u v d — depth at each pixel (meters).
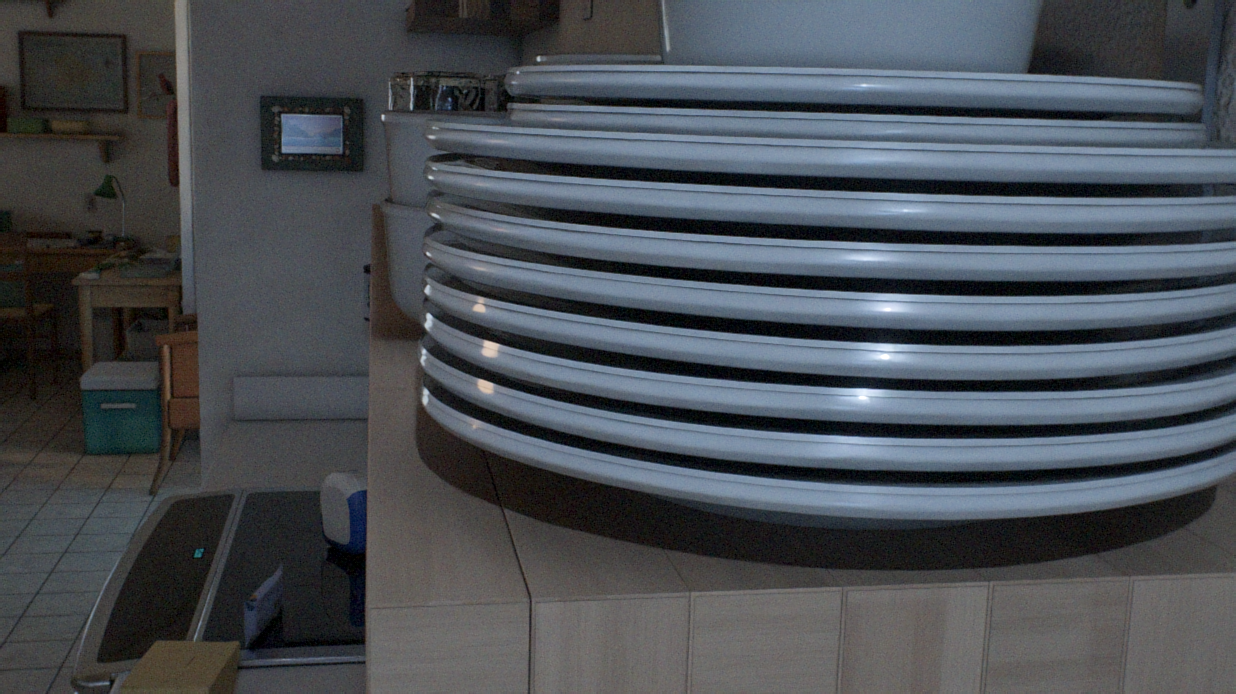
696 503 0.409
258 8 2.859
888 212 0.319
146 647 1.745
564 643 0.337
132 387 6.049
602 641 0.339
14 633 4.072
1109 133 0.355
